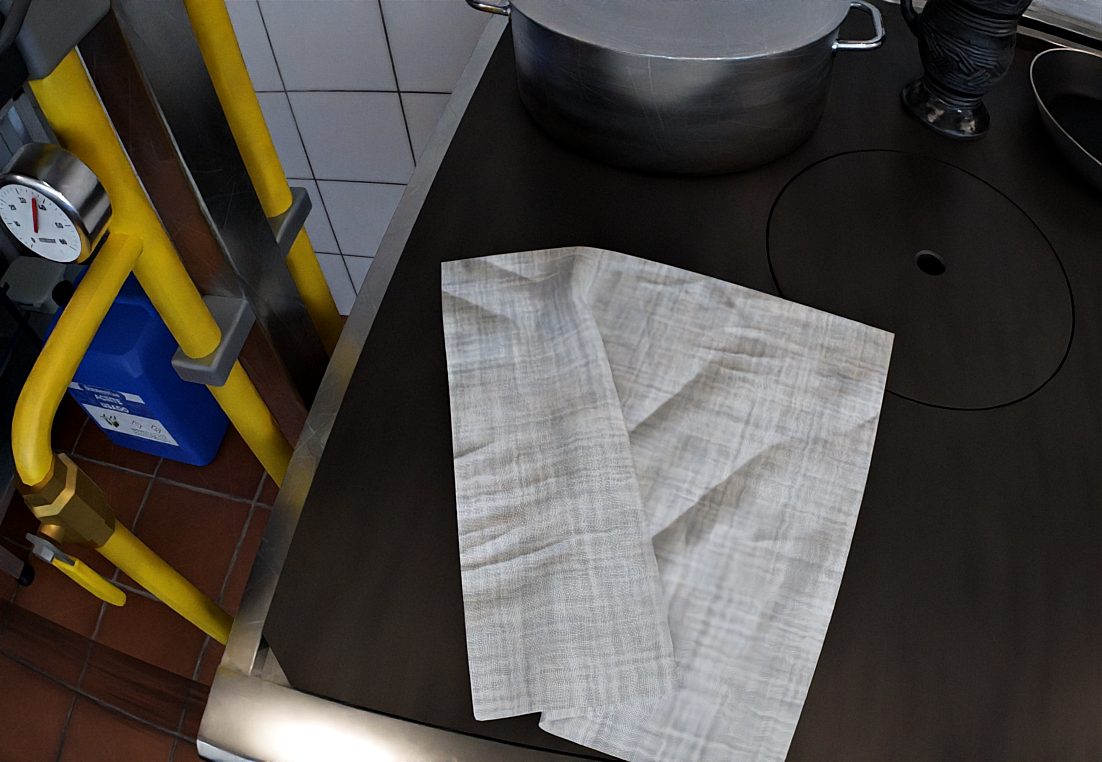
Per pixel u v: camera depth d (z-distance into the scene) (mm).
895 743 381
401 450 504
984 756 368
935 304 546
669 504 473
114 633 1337
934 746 377
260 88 1221
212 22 399
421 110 1214
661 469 486
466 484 487
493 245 596
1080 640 397
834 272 566
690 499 474
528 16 561
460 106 701
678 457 490
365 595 451
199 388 1453
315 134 1294
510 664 422
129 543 399
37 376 323
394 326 559
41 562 1422
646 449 494
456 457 498
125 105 359
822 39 551
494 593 448
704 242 587
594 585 443
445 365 538
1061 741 364
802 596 435
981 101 653
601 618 433
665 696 408
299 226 545
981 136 648
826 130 656
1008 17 534
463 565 458
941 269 571
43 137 1288
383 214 1437
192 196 413
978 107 641
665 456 490
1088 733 363
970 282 556
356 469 498
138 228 375
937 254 573
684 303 555
